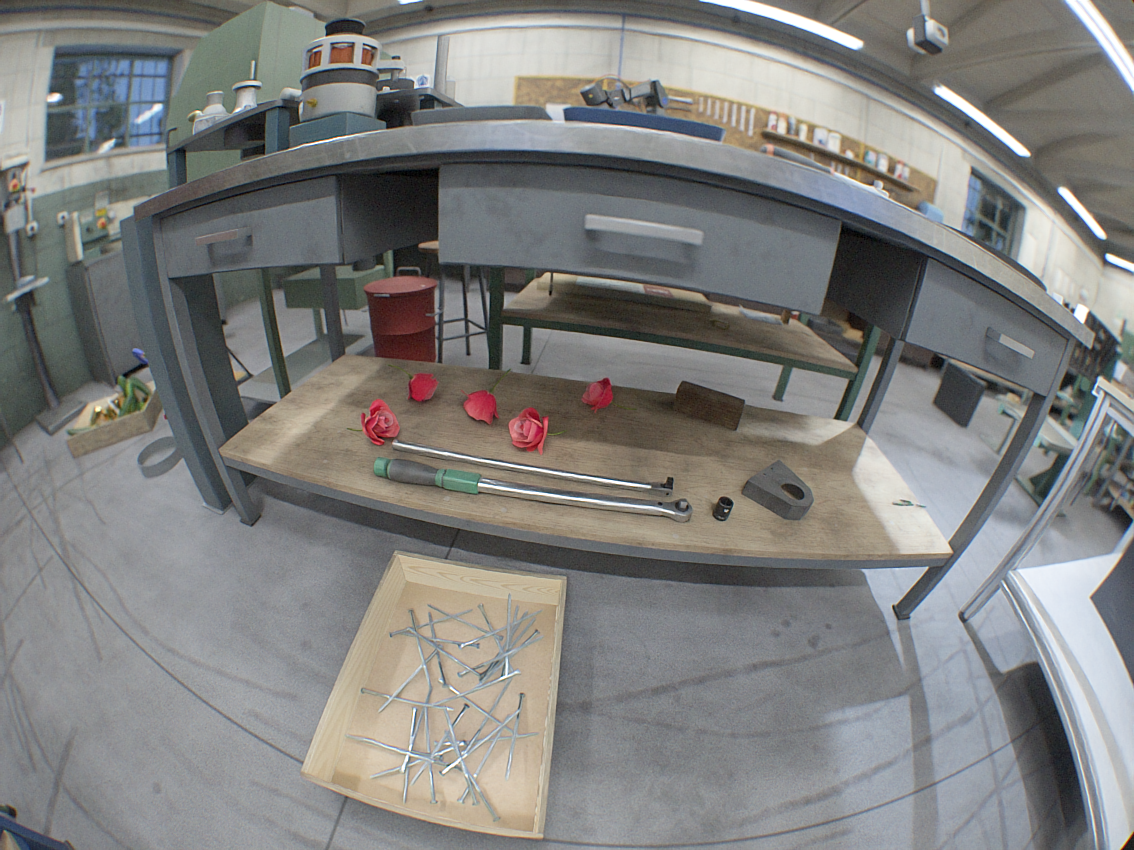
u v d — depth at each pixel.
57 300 1.073
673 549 0.663
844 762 0.439
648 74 2.538
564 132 0.347
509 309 1.249
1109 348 0.552
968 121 1.781
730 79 2.421
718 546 0.649
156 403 1.245
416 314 1.364
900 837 0.248
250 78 0.635
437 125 0.354
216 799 0.294
